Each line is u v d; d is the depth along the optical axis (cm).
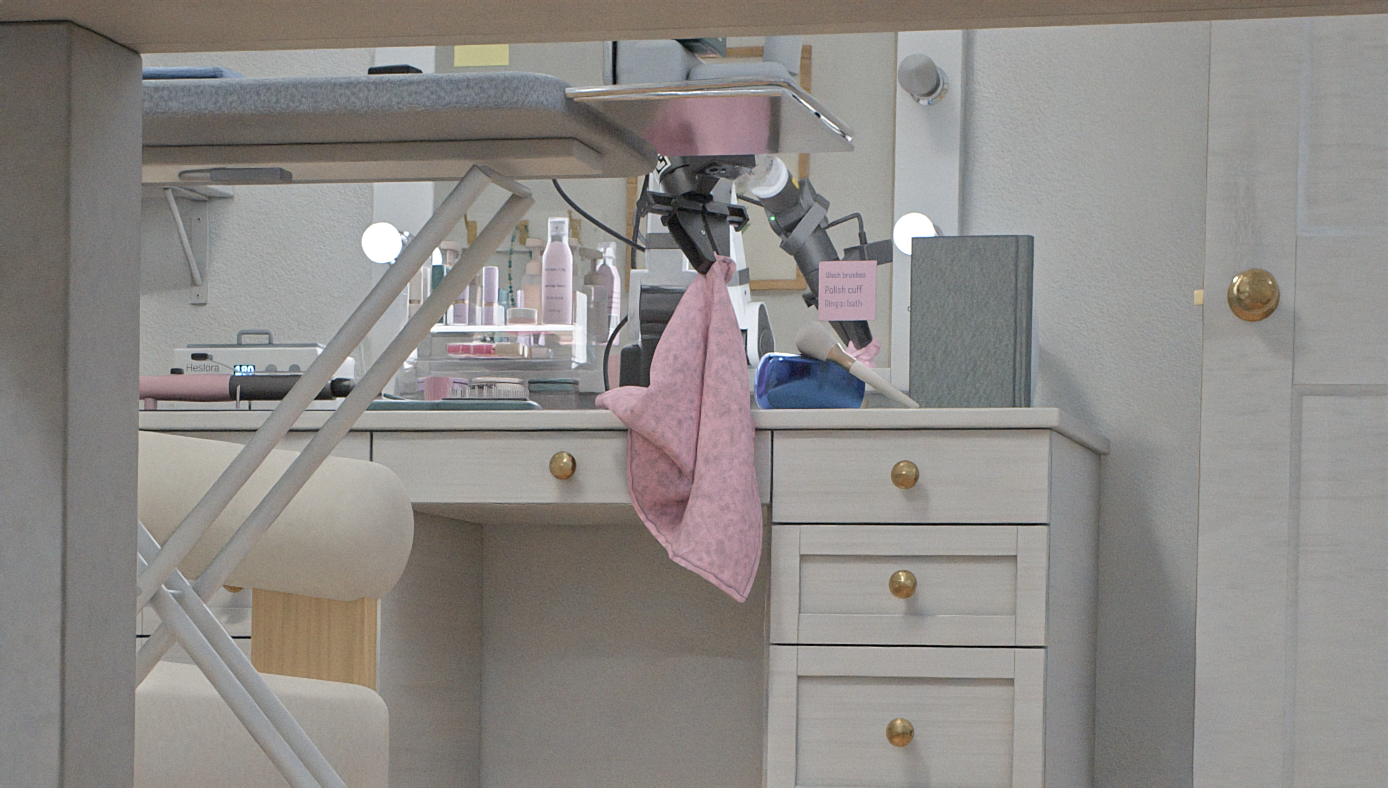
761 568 490.8
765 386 445.9
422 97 284.0
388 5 111.8
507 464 451.7
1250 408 457.5
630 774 495.7
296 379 462.7
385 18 113.9
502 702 500.1
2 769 116.1
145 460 405.5
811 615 442.4
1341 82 455.9
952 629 438.1
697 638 493.1
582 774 497.3
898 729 436.6
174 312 511.2
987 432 436.8
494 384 458.2
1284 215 456.7
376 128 292.6
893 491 439.7
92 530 117.5
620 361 470.1
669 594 494.0
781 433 443.0
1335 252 456.1
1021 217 481.5
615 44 291.7
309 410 458.3
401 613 466.1
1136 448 478.1
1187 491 476.5
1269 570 457.5
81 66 116.0
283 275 507.2
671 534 443.3
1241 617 458.0
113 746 119.5
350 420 310.8
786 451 442.9
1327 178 456.5
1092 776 477.5
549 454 450.4
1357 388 456.2
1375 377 455.7
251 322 508.4
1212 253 457.7
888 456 439.8
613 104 286.4
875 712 441.4
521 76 282.5
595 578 496.5
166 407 511.7
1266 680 457.8
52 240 115.4
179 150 303.5
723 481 434.8
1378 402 456.6
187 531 301.0
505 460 451.8
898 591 436.5
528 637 499.0
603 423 447.4
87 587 117.2
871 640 440.6
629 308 467.2
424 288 485.9
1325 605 457.1
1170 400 476.9
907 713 440.4
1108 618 479.3
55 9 113.7
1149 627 477.9
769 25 114.0
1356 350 455.9
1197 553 458.8
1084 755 469.7
